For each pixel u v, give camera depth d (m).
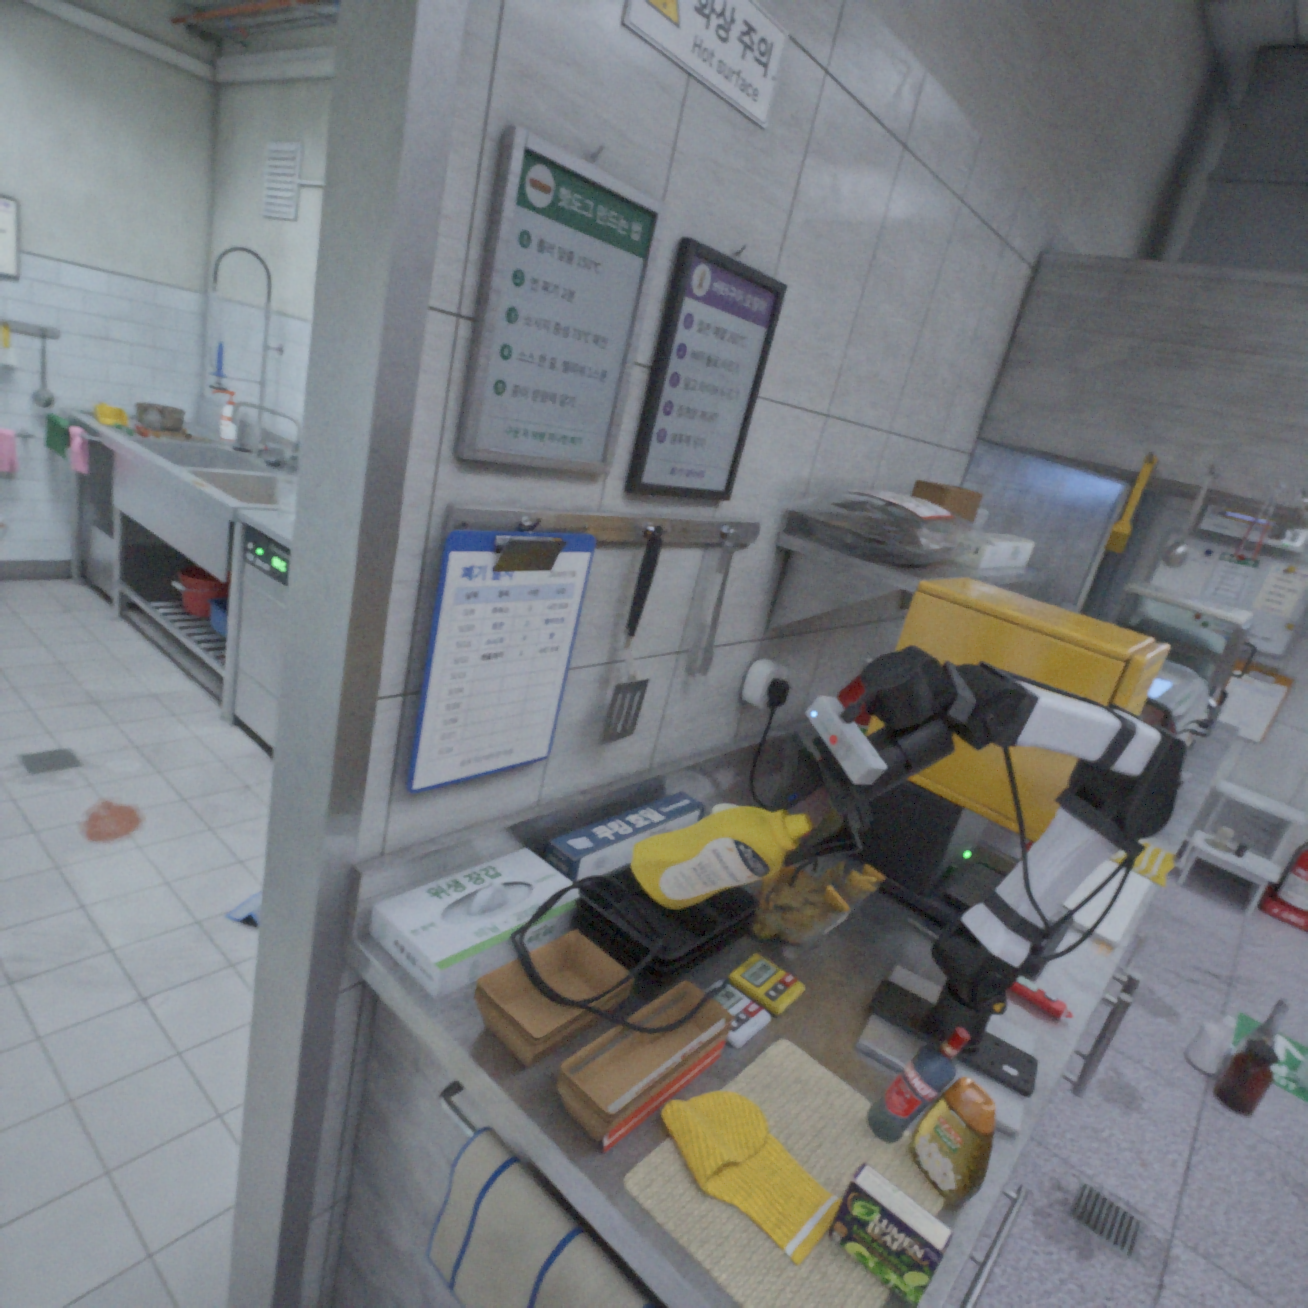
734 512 1.263
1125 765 0.879
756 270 1.057
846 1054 0.968
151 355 4.082
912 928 1.256
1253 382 1.564
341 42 0.722
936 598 1.219
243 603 2.978
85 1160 1.530
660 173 0.903
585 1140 0.780
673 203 0.934
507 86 0.735
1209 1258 1.899
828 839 0.829
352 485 0.787
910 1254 0.689
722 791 1.547
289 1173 1.065
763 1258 0.707
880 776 0.801
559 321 0.863
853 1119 0.874
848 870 1.265
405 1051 1.031
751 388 1.157
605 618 1.125
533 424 0.890
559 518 0.970
